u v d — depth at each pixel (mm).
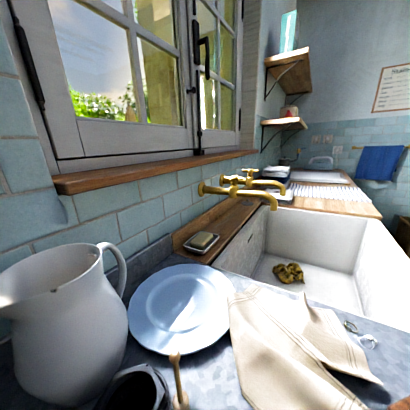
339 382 240
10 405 246
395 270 526
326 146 2039
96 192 365
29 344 194
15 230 270
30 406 244
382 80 1672
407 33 1529
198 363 284
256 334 289
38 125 353
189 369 277
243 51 1117
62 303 195
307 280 873
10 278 222
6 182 256
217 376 267
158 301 394
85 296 215
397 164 1796
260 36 1062
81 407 241
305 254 974
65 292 194
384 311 547
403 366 269
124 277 332
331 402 211
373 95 1738
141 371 231
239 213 877
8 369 268
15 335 197
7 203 259
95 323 224
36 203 286
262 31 1079
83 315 214
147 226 497
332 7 1699
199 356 293
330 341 290
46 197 296
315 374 238
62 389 206
